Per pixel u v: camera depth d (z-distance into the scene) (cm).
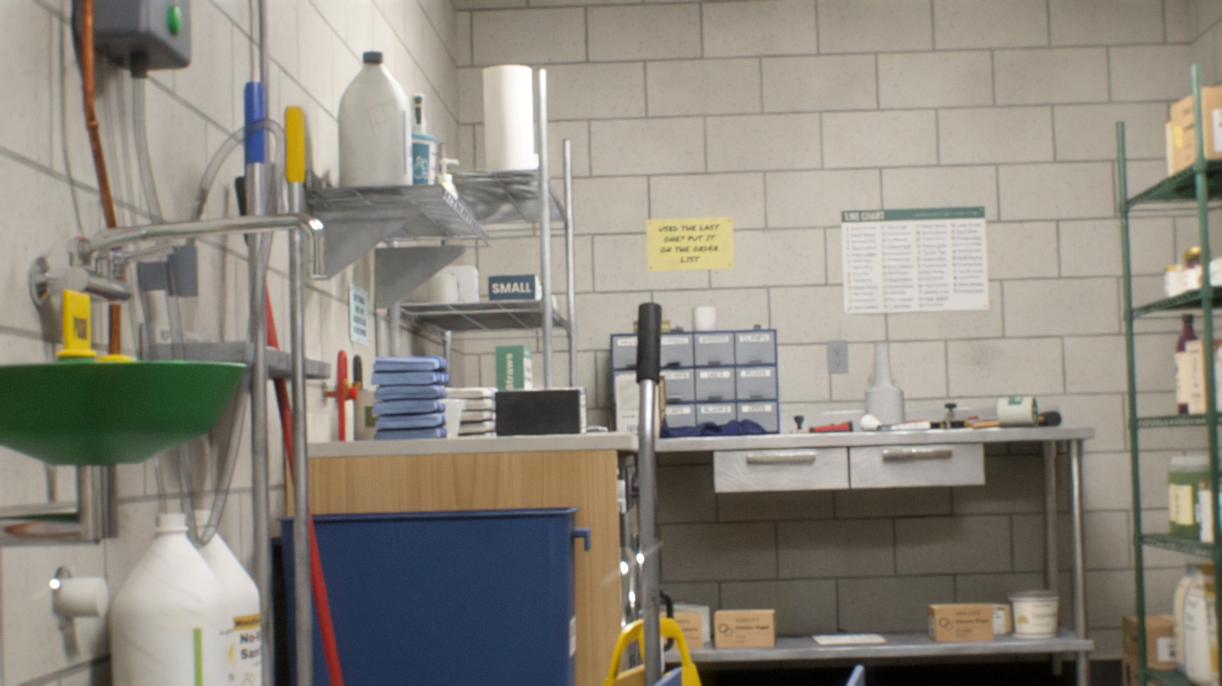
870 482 641.4
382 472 382.0
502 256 707.4
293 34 405.6
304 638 309.0
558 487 380.7
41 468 238.0
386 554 351.2
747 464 643.0
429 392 387.6
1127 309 628.8
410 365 388.0
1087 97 703.6
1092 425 697.4
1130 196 701.2
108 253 245.9
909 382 700.3
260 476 289.6
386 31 538.0
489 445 381.5
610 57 710.0
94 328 261.6
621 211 706.9
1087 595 694.2
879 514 698.1
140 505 281.0
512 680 349.9
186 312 310.9
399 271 503.5
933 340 700.8
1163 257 699.7
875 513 698.2
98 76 266.6
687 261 704.8
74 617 243.4
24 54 236.1
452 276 534.1
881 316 701.9
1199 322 698.1
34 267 236.1
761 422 673.9
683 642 313.3
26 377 178.2
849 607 696.7
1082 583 638.4
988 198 702.9
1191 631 579.6
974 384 699.5
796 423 675.8
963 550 696.5
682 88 708.6
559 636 350.5
